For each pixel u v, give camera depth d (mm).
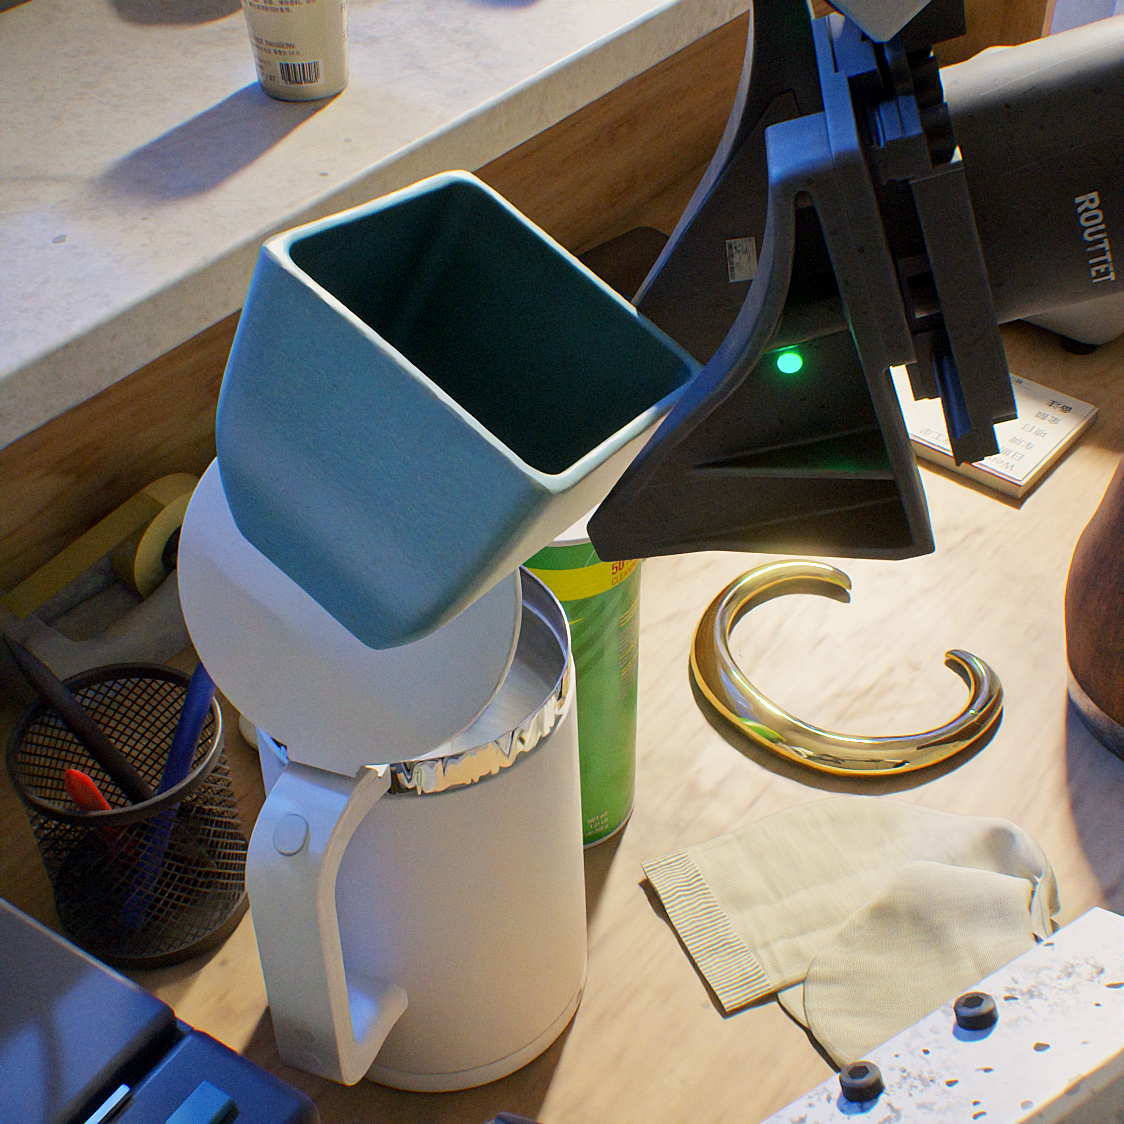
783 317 326
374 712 485
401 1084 622
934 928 659
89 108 725
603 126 1065
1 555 795
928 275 347
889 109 313
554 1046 640
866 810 725
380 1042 572
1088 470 916
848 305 314
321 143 699
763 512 376
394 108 724
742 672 779
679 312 422
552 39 779
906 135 305
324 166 683
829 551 366
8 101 731
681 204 1147
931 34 323
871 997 648
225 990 660
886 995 649
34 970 532
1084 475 913
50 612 792
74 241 638
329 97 733
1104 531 709
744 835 717
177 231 643
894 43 316
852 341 340
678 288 417
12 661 754
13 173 680
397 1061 612
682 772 748
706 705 780
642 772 748
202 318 637
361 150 694
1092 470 916
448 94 735
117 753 661
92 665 763
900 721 771
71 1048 510
